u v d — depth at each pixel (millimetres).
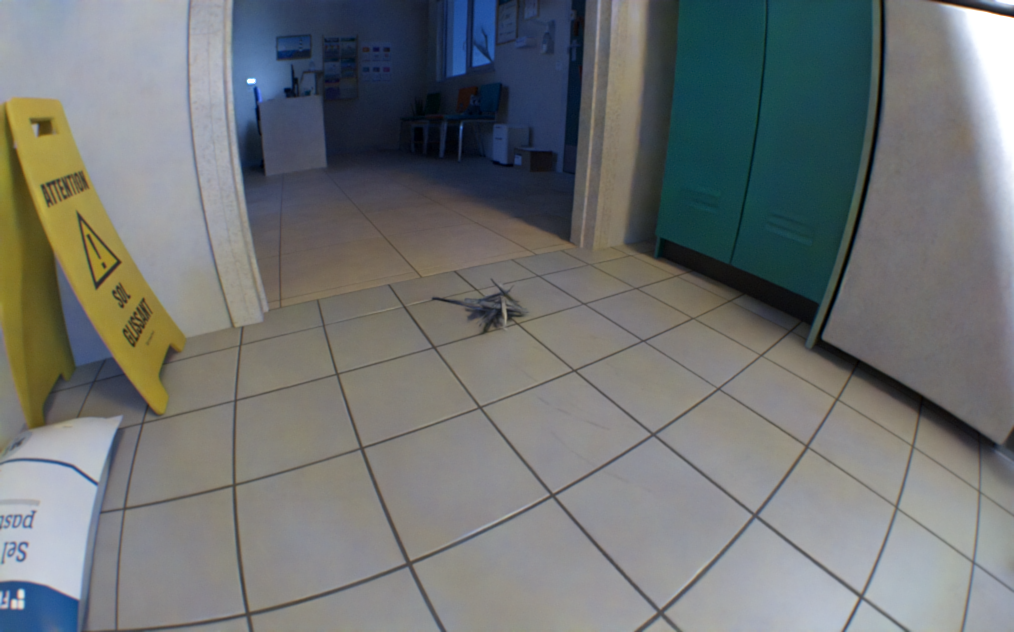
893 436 485
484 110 3709
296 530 373
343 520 398
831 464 460
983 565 187
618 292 1023
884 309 587
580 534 404
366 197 2075
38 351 370
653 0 1034
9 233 264
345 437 524
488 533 404
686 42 941
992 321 361
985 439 394
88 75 376
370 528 394
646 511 430
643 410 606
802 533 364
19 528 137
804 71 686
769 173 855
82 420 343
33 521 158
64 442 281
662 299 993
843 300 671
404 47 4824
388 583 334
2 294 254
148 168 545
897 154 497
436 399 619
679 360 737
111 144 473
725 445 525
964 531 255
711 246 1067
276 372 645
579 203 1300
